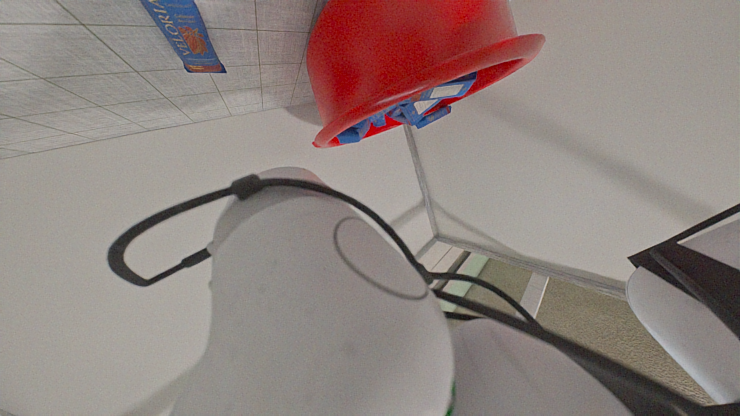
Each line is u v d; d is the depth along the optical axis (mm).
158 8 116
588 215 372
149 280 88
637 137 278
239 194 72
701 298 80
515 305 95
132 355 299
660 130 259
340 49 179
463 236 694
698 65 215
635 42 241
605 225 358
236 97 295
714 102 218
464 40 153
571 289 1009
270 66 251
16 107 161
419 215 742
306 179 92
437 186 676
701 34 205
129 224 286
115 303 283
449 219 710
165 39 158
